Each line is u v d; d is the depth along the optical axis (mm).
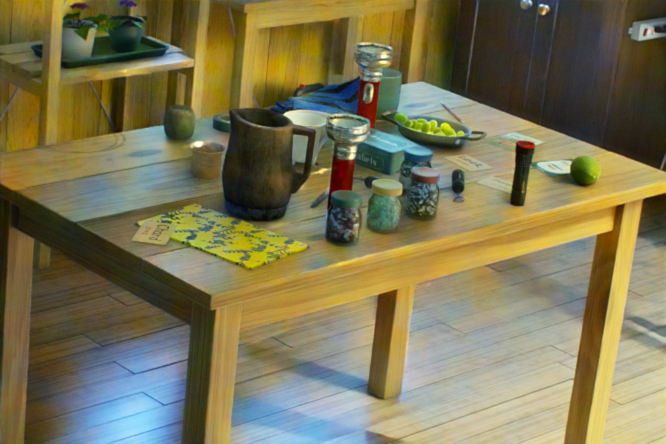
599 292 3901
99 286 4907
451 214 3481
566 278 5311
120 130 5420
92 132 5415
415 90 4244
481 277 5252
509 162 3814
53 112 4837
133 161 3580
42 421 4154
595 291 3908
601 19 5807
